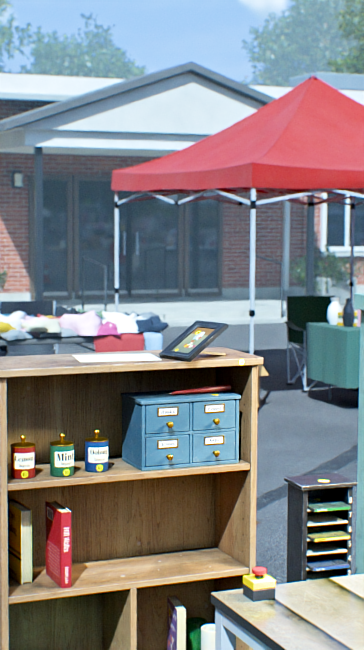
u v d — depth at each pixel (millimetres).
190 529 3831
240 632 3185
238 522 3696
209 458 3567
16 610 3630
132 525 3752
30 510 3461
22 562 3462
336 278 21333
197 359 3508
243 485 3654
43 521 3637
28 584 3465
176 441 3520
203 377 3800
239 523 3690
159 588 3808
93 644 3738
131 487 3739
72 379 3631
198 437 3547
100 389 3669
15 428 3576
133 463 3549
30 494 3613
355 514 7292
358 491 4061
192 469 3531
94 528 3703
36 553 3638
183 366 3470
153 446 3494
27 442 3411
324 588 3383
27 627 3648
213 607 3889
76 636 3713
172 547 3812
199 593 3864
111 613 3657
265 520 7140
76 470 3494
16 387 3566
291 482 3734
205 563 3679
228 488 3756
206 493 3841
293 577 3764
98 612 3734
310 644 2948
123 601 3552
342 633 3026
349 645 2943
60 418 3628
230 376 3715
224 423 3576
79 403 3647
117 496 3723
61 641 3695
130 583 3488
